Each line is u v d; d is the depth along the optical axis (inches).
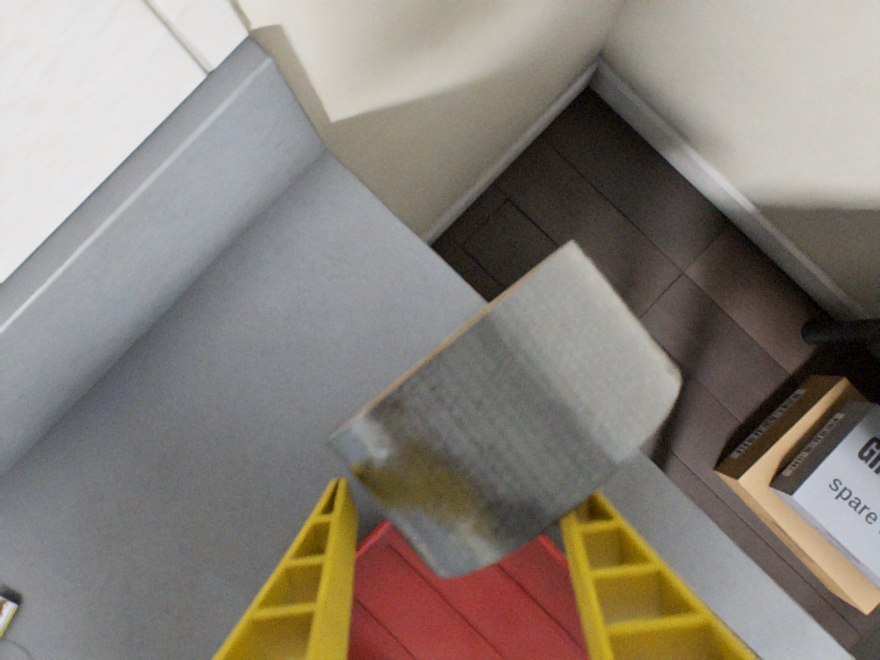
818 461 47.37
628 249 55.72
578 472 6.32
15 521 19.97
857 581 50.03
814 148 41.36
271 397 20.06
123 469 20.01
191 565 19.90
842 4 31.66
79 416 20.07
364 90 21.54
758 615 19.77
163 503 19.97
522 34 31.04
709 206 55.80
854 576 50.05
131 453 20.02
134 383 20.09
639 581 5.85
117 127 12.89
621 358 6.77
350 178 20.27
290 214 20.24
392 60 21.47
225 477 19.98
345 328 20.12
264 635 6.06
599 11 40.44
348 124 22.69
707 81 44.31
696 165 52.89
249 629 5.94
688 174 55.06
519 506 6.36
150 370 20.10
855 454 46.84
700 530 19.86
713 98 45.28
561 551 19.30
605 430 6.42
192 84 13.72
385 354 20.09
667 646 5.41
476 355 6.31
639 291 55.59
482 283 55.68
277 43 15.48
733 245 55.68
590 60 51.46
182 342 20.13
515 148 52.37
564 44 39.80
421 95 26.36
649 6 42.79
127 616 19.86
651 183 55.89
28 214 12.78
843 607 54.62
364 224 20.22
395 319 20.12
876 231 43.11
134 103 12.74
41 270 13.88
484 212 55.87
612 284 55.62
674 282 55.60
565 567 17.99
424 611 19.70
